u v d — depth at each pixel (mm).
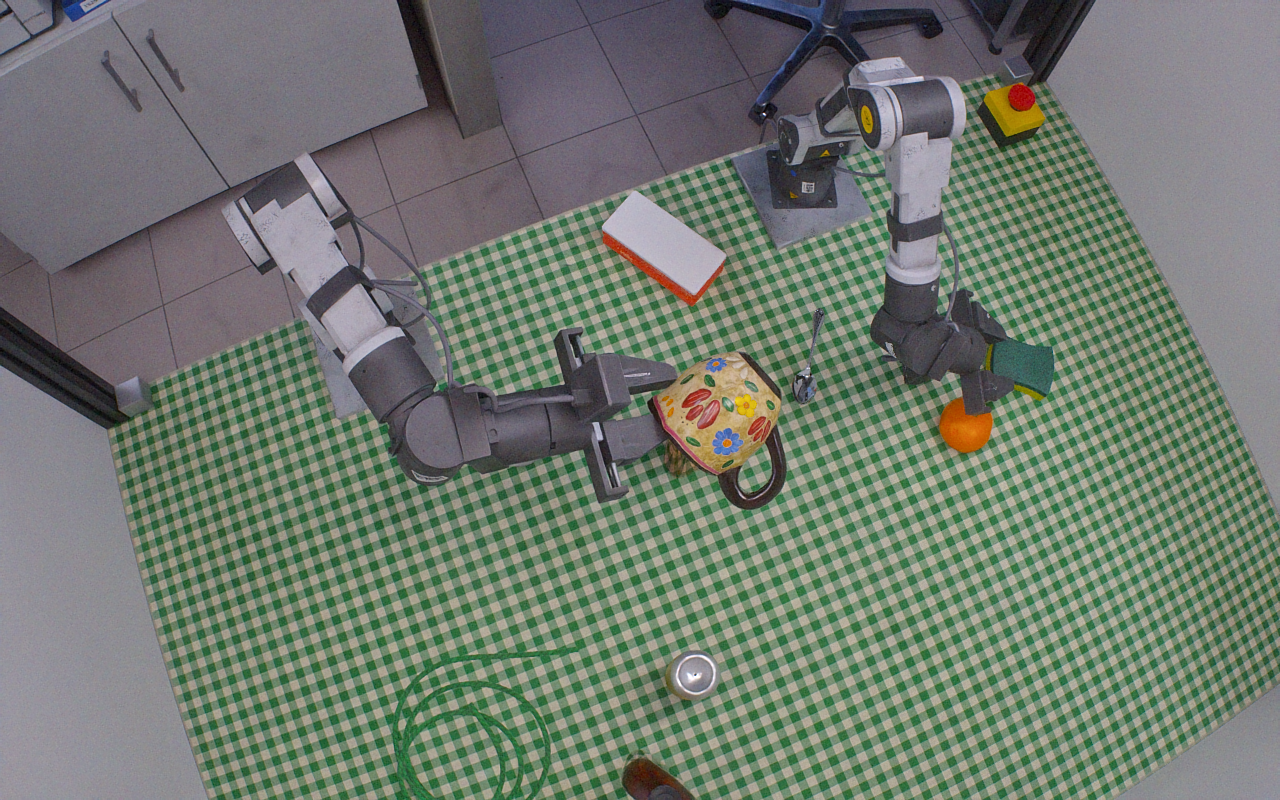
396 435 727
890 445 1163
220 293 2020
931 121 832
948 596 1112
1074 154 1291
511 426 752
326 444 1153
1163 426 1176
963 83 1319
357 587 1106
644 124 2147
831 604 1109
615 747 1060
